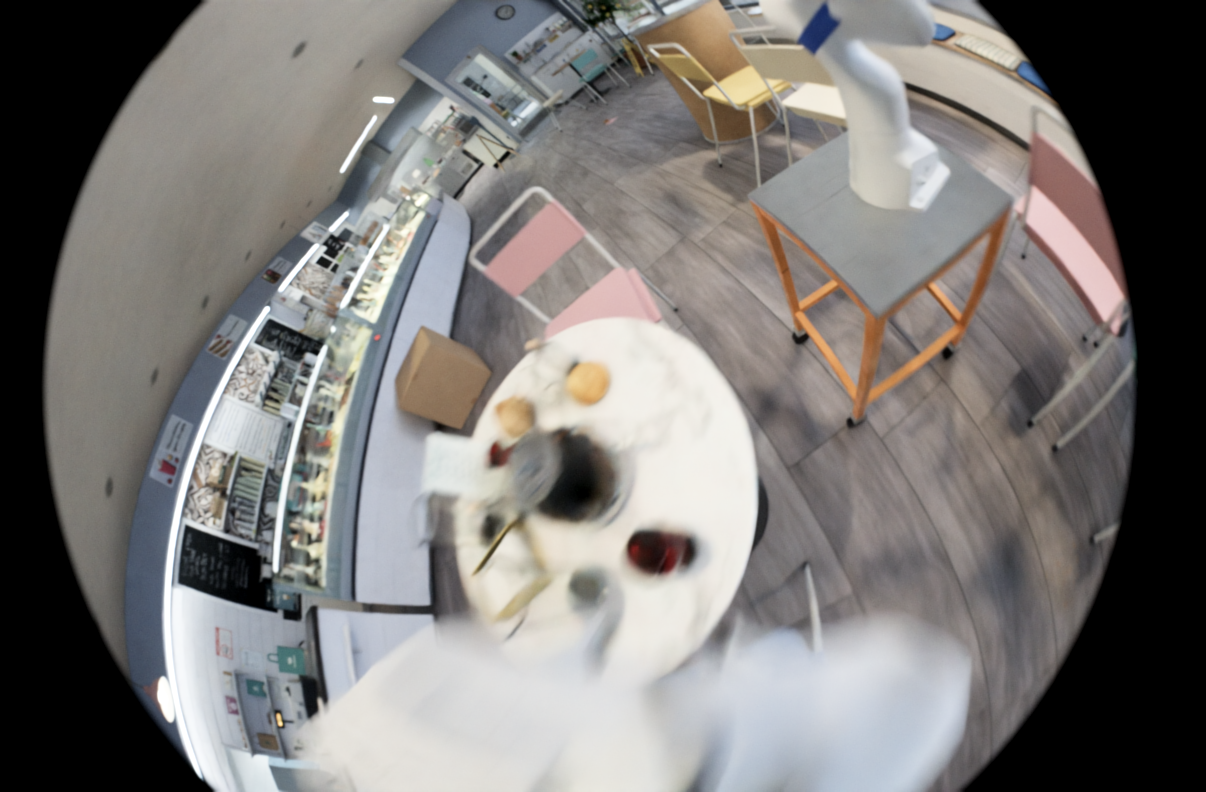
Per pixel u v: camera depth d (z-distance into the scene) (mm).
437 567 1985
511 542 466
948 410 575
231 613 1396
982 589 307
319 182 4353
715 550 312
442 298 3214
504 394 688
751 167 1378
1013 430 377
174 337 1484
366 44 1878
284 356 3963
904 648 52
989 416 458
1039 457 272
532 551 467
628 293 961
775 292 1113
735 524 309
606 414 483
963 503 463
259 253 3282
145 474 1037
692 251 1465
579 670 89
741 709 58
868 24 98
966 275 568
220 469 2169
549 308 2106
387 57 2733
